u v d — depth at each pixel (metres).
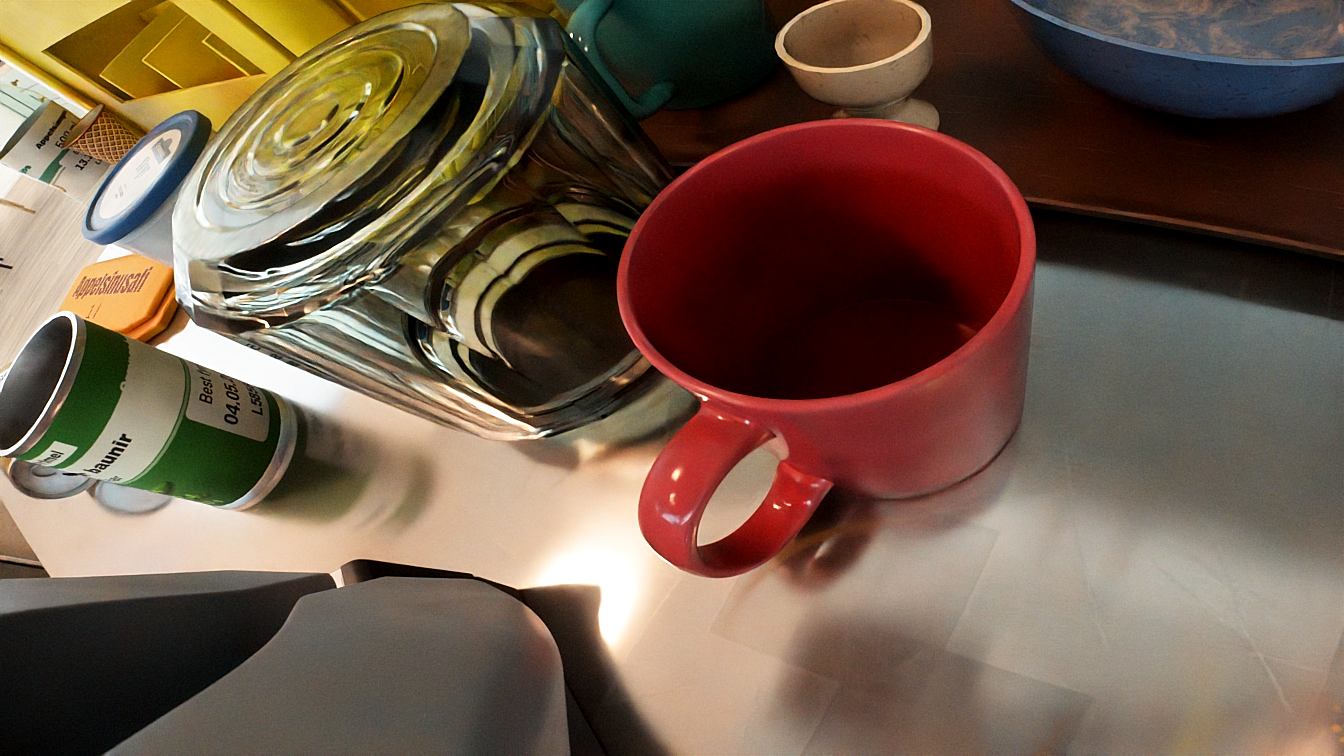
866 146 0.151
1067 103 0.234
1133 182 0.212
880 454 0.150
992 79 0.251
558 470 0.248
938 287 0.209
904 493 0.194
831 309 0.232
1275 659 0.147
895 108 0.236
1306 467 0.163
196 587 0.060
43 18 0.295
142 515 0.333
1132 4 0.229
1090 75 0.192
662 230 0.158
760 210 0.175
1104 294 0.206
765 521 0.196
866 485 0.183
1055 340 0.206
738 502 0.220
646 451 0.239
